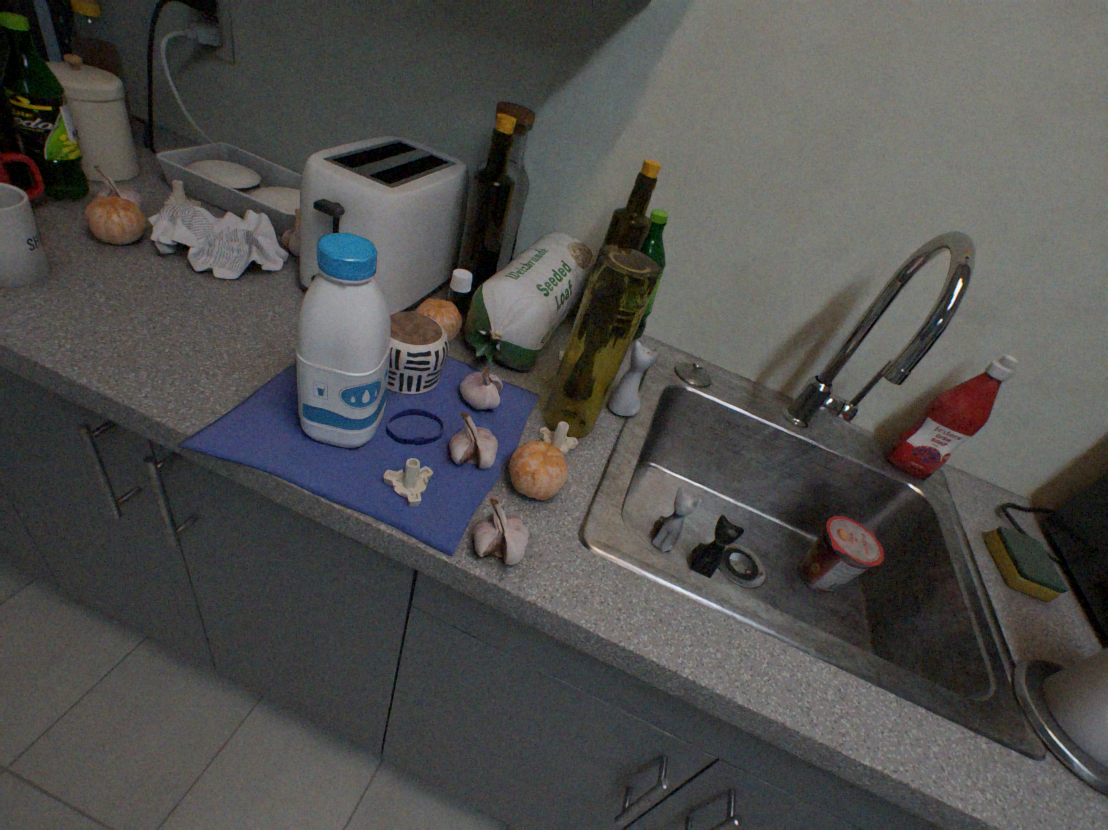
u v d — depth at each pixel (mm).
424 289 856
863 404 954
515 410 738
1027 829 500
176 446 587
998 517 879
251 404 617
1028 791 529
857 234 813
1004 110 685
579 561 585
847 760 510
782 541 949
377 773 1162
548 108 854
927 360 879
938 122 712
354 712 966
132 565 921
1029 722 586
